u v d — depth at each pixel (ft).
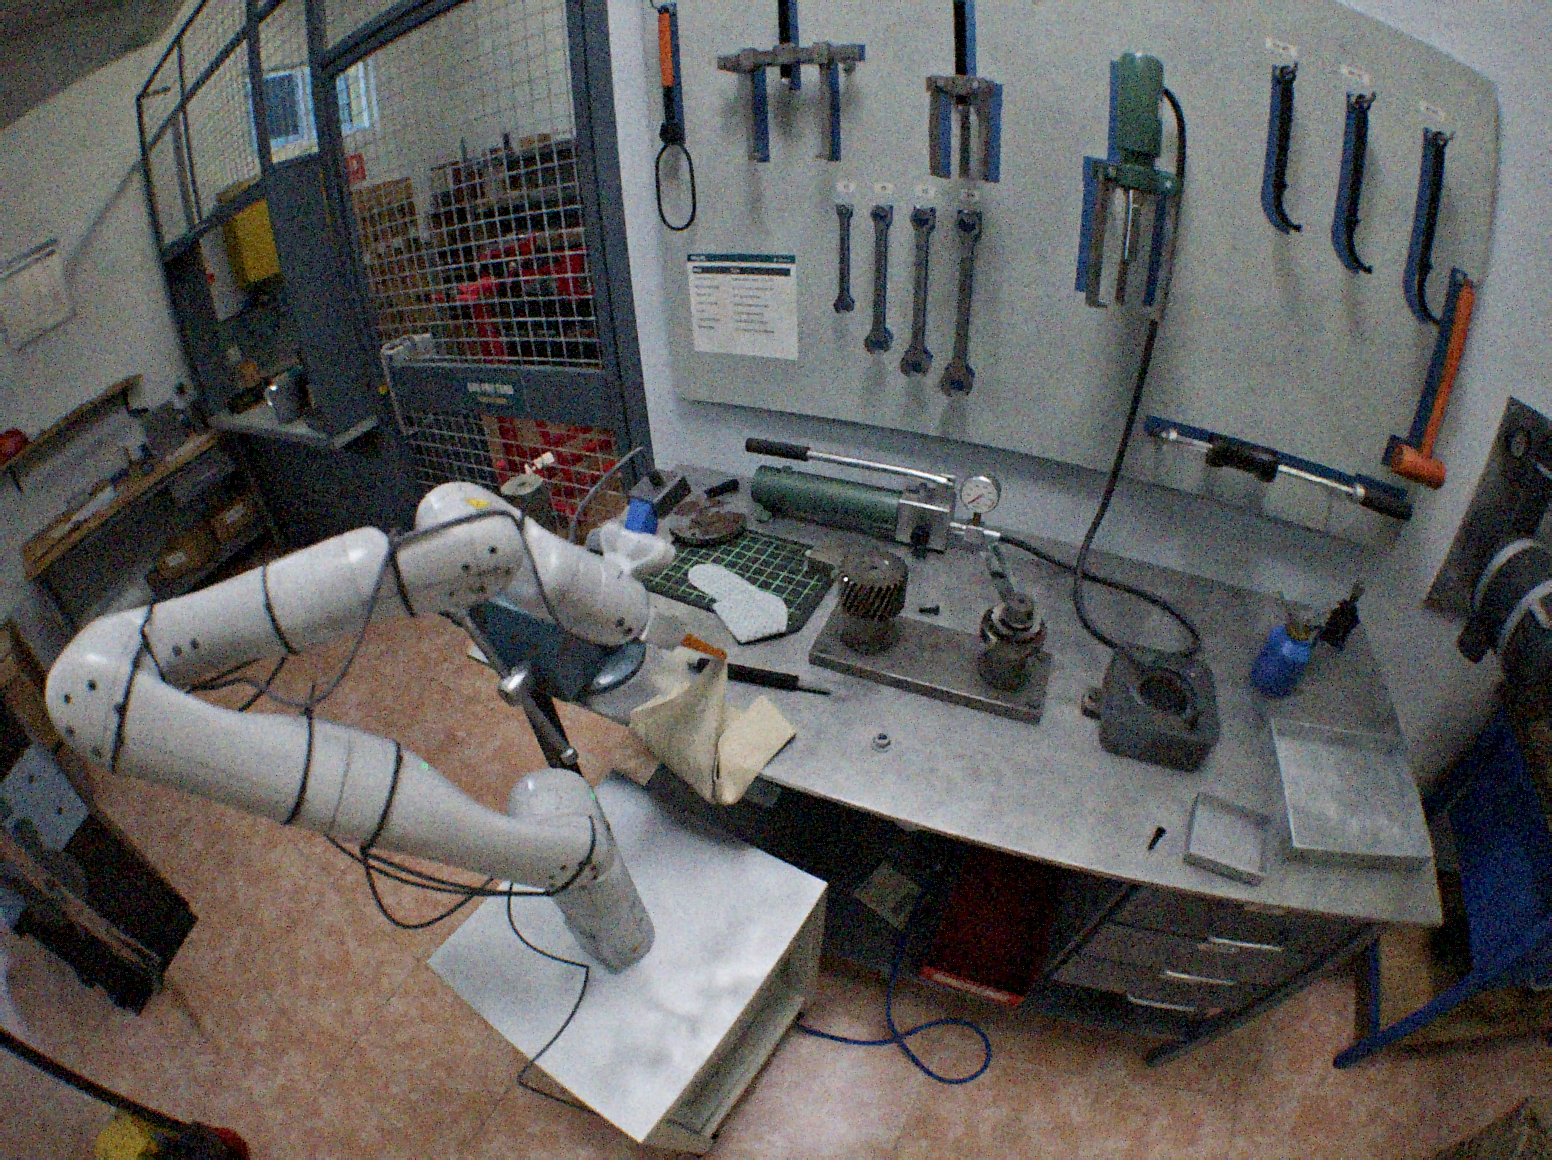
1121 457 2.884
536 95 10.505
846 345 3.376
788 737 2.453
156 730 0.900
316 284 4.699
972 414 3.284
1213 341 2.430
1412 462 1.953
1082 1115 2.939
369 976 3.936
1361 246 1.733
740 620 3.043
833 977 4.133
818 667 2.810
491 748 6.026
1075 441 3.091
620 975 2.248
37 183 3.721
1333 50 1.246
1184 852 1.864
